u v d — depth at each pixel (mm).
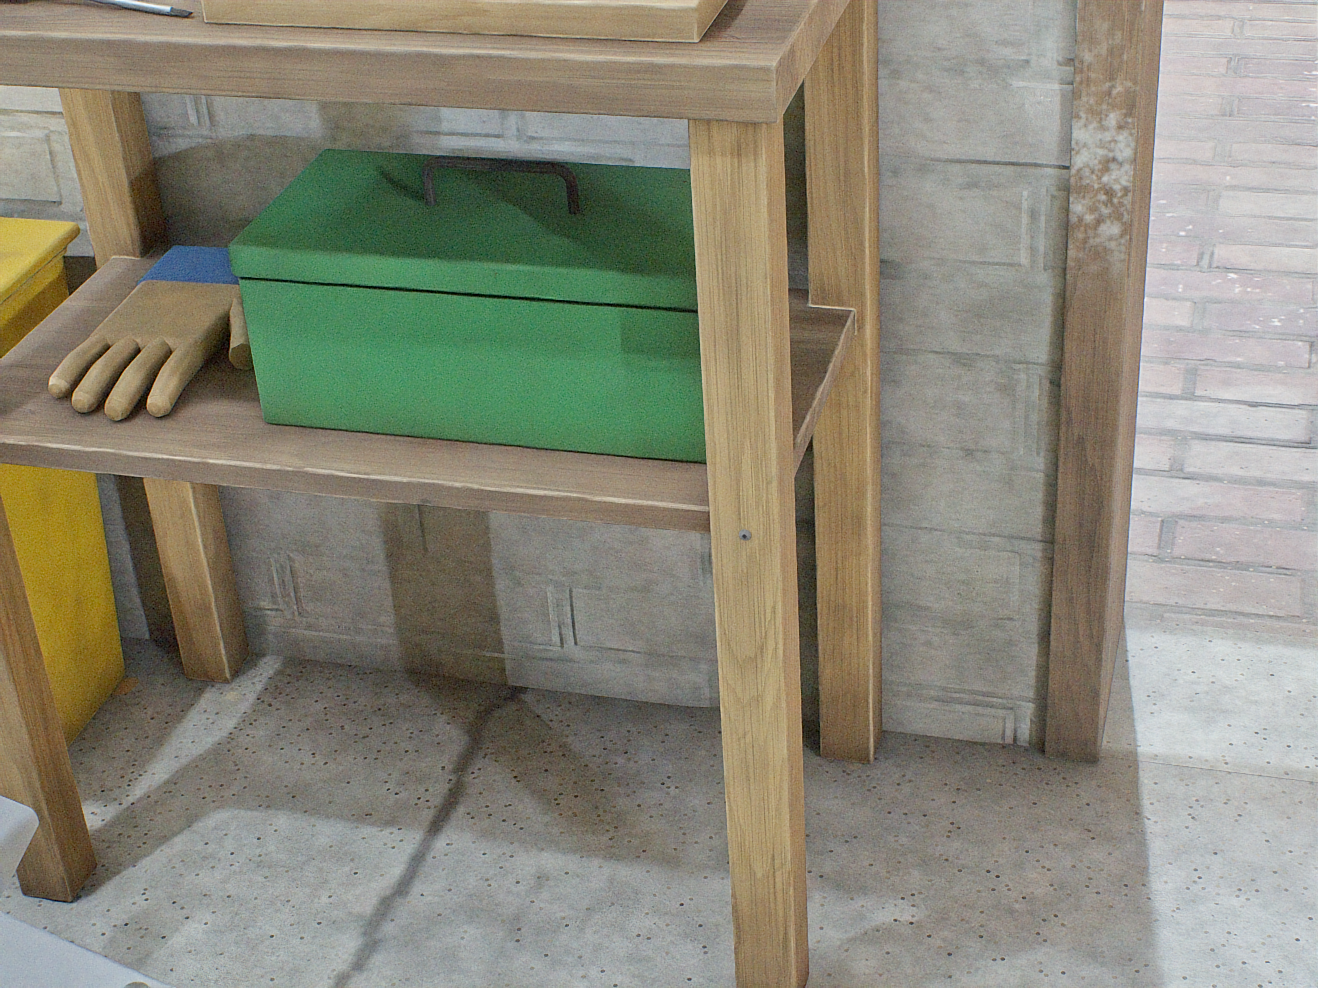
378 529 1859
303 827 1760
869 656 1726
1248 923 1604
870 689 1743
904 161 1550
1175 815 1710
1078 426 1608
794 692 1424
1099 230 1522
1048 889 1647
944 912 1632
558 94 1202
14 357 1578
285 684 1929
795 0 1243
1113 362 1573
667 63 1174
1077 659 1719
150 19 1280
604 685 1880
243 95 1256
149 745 1865
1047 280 1567
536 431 1412
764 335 1259
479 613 1877
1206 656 1885
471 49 1205
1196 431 2212
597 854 1711
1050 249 1554
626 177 1454
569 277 1342
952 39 1492
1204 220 2634
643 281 1329
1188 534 2051
